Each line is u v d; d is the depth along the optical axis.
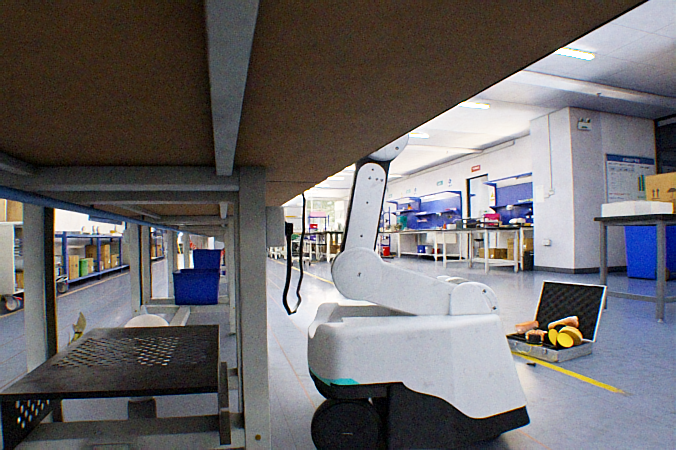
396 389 1.062
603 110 6.457
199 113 0.498
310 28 0.296
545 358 1.948
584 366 1.818
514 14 0.269
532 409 1.387
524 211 8.411
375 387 1.059
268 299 4.273
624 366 1.775
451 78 0.393
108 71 0.356
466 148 9.700
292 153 0.756
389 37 0.310
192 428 0.869
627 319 2.786
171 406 1.476
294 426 1.329
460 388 1.078
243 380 0.871
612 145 6.553
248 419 0.872
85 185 0.802
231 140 0.556
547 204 6.894
